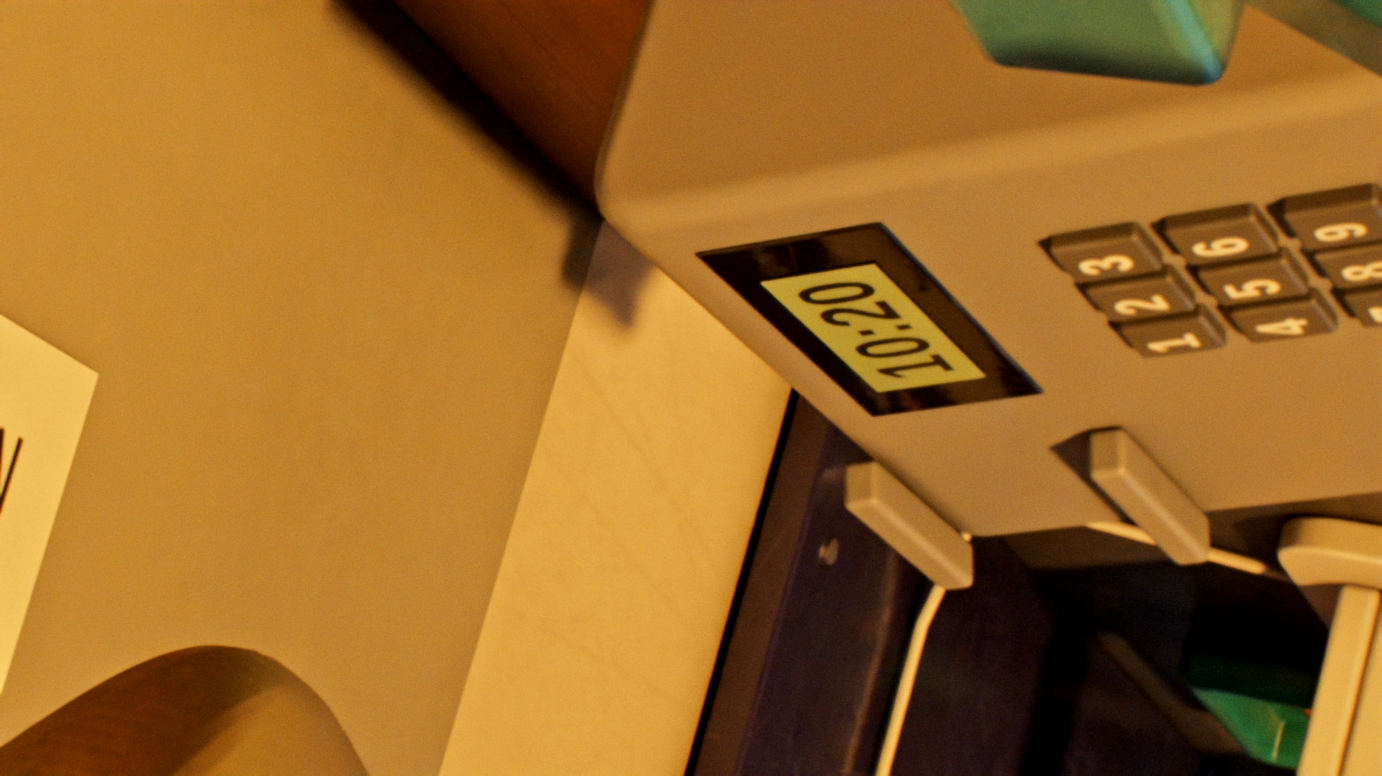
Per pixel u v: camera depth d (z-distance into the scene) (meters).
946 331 0.651
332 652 0.784
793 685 1.015
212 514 0.729
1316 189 0.587
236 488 0.736
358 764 0.155
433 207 0.793
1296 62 0.562
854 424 0.702
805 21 0.612
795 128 0.605
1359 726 1.014
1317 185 0.585
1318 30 0.423
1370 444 0.697
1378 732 1.011
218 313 0.719
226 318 0.722
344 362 0.768
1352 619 1.025
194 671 0.152
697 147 0.614
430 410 0.807
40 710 0.684
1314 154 0.574
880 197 0.598
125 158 0.680
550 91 0.789
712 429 0.981
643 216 0.616
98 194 0.674
